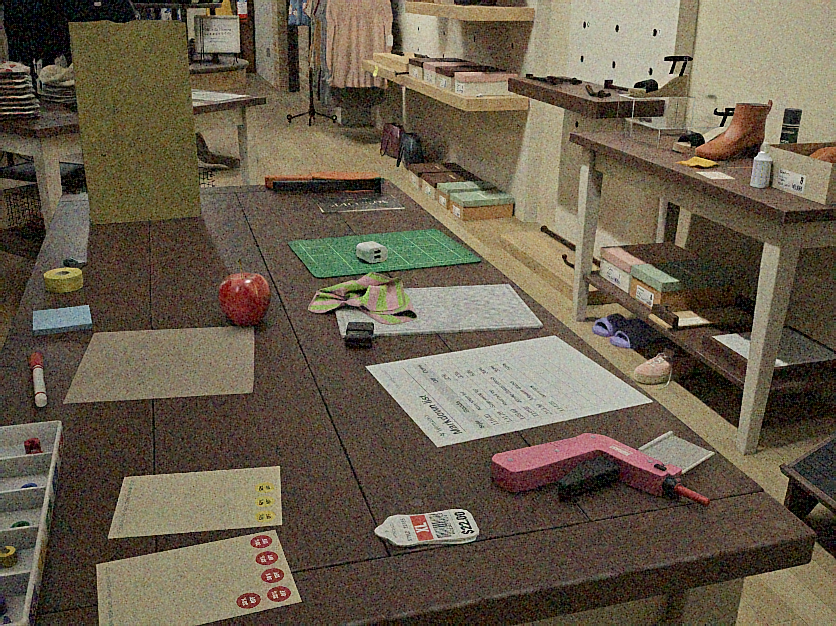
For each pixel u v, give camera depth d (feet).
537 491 2.687
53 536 2.420
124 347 3.667
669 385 9.462
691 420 8.702
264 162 20.634
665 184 8.983
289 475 2.748
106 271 4.621
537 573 2.310
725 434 8.439
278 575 2.278
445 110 19.562
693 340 8.979
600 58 12.581
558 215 14.413
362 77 22.169
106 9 15.791
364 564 2.334
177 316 4.023
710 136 9.450
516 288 4.479
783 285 7.427
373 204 6.081
